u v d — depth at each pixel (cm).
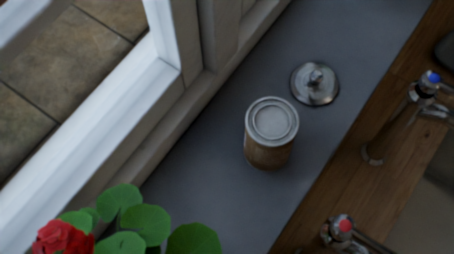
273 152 54.0
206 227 46.2
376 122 84.2
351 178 79.9
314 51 68.1
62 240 31.6
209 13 50.3
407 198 78.6
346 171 80.4
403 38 69.1
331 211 77.6
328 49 68.3
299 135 62.8
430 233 101.0
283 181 60.2
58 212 49.4
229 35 57.4
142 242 41.3
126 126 53.4
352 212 77.6
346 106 64.5
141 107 54.4
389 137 71.2
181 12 47.8
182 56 54.0
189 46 54.1
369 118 84.5
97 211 46.2
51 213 49.3
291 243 75.5
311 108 64.4
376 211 77.7
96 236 56.5
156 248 42.7
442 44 89.4
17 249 47.8
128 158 57.4
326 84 65.0
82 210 44.1
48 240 31.5
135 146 56.8
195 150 61.8
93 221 43.0
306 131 63.0
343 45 68.6
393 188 79.3
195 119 63.7
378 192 79.0
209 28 52.9
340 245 52.5
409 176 80.1
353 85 65.9
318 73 63.6
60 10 33.2
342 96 65.2
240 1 61.4
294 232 76.2
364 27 69.9
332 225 50.4
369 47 68.4
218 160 61.3
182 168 60.8
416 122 84.2
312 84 65.9
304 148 62.0
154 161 59.4
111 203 47.2
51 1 32.1
